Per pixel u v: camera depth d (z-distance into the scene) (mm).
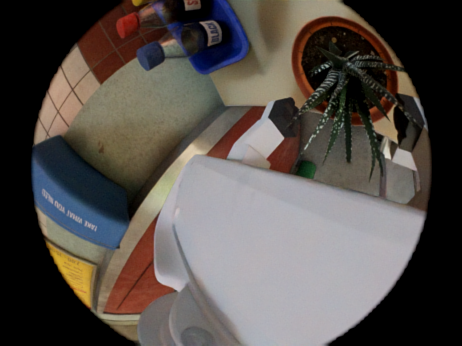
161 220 71
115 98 118
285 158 791
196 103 249
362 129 455
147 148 206
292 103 51
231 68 157
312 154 1032
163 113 204
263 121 56
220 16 68
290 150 829
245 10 51
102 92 91
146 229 206
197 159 78
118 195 146
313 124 776
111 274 119
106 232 89
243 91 190
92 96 78
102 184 120
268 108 58
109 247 91
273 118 53
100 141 124
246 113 339
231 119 285
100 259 126
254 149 57
